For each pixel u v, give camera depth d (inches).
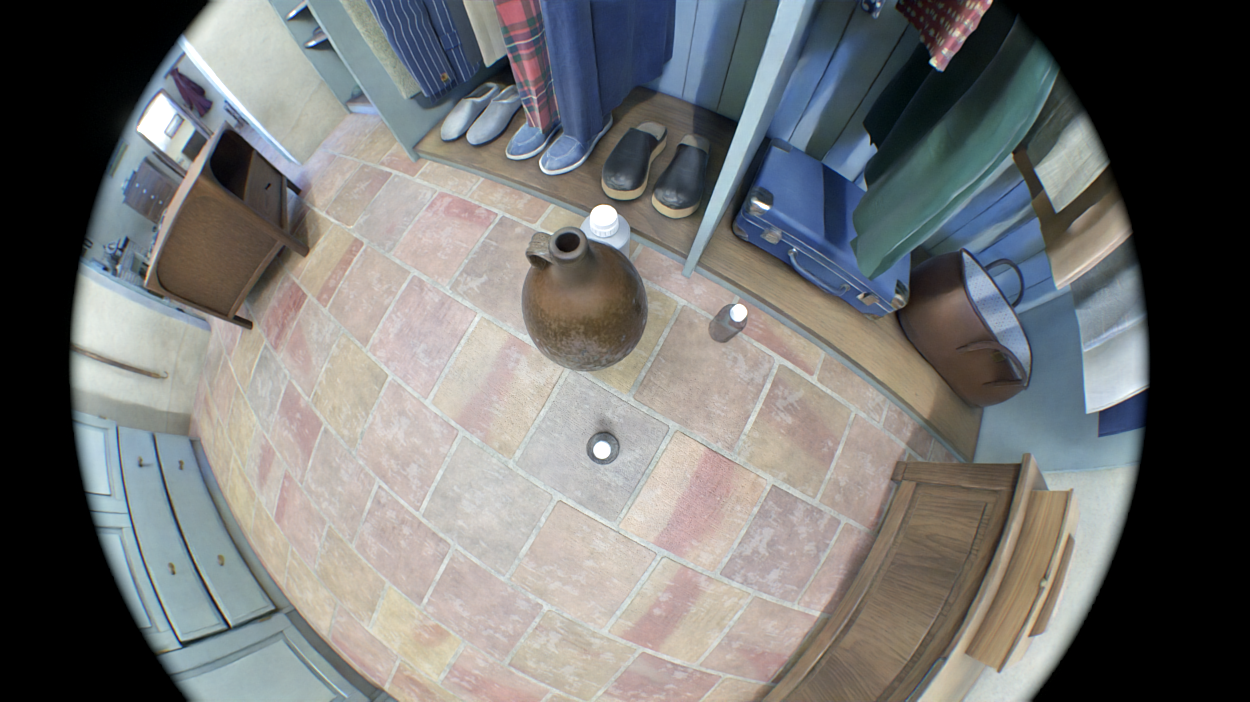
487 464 27.12
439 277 30.57
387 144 35.57
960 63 4.58
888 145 14.27
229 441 27.73
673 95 31.95
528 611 24.43
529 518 26.18
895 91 13.27
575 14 11.56
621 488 26.52
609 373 28.34
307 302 31.00
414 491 26.69
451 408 28.11
